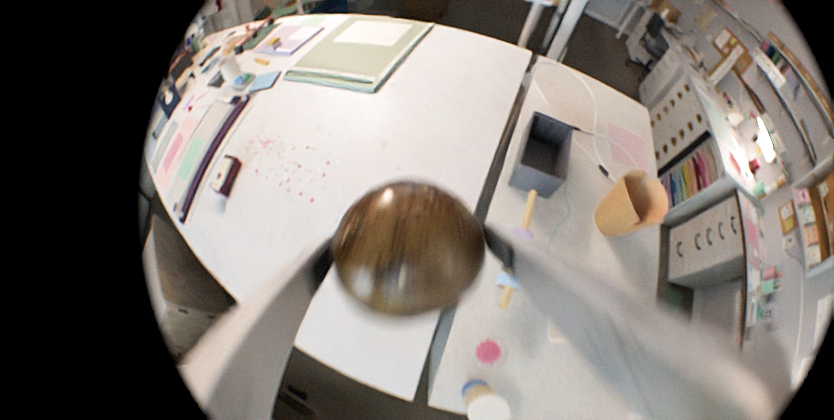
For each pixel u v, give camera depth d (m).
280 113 0.443
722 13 1.373
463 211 0.092
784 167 0.799
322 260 0.074
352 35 0.578
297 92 0.475
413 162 0.468
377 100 0.508
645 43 2.229
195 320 0.419
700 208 1.410
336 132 0.457
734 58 1.251
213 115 0.372
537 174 0.433
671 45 1.708
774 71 0.739
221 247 0.301
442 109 0.531
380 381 0.312
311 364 0.917
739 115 1.325
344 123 0.469
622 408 0.358
